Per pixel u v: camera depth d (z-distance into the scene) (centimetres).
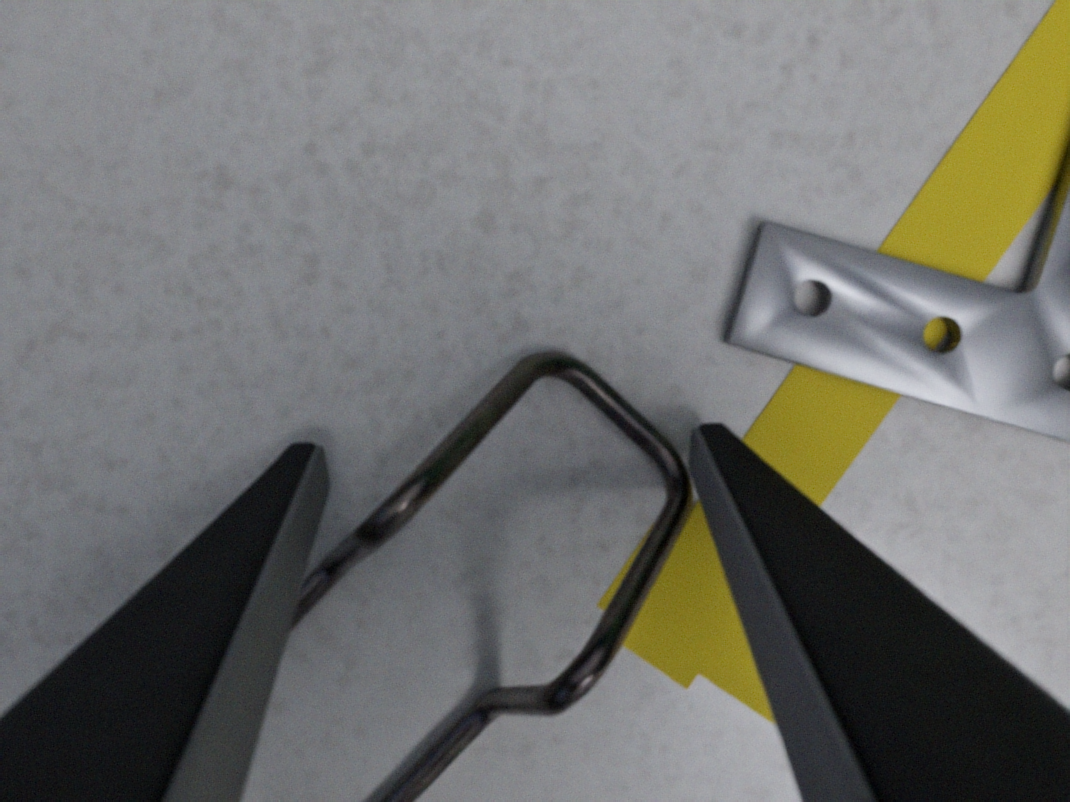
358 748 13.0
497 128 12.3
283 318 12.6
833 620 7.9
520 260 12.5
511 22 12.2
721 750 12.8
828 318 11.9
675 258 12.4
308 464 11.2
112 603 13.0
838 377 12.4
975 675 7.2
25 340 12.8
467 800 13.0
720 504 10.2
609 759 12.9
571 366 12.1
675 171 12.3
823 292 12.2
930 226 12.2
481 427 10.6
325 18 12.3
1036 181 12.1
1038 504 12.4
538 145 12.3
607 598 12.7
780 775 12.8
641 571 10.7
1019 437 12.4
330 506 12.8
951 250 12.2
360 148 12.4
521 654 12.8
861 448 12.4
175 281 12.7
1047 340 11.8
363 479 12.7
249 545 9.4
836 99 12.2
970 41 12.0
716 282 12.4
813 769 7.2
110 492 12.9
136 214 12.6
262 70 12.4
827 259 11.9
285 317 12.6
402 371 12.6
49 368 12.8
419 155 12.4
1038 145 12.1
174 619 8.3
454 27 12.3
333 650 12.9
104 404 12.8
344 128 12.4
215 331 12.7
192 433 12.8
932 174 12.1
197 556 9.2
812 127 12.2
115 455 12.8
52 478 12.9
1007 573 12.5
